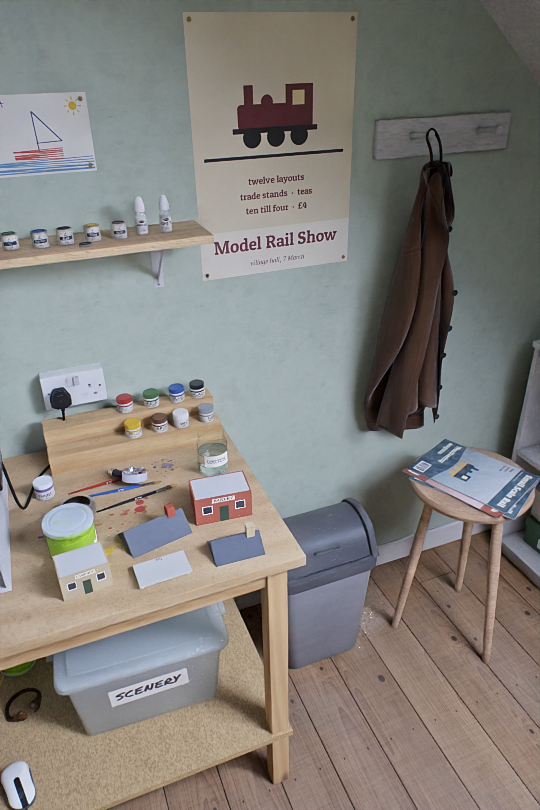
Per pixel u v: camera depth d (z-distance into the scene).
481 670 1.875
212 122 1.351
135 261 1.430
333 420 1.877
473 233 1.750
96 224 1.278
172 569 1.154
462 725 1.724
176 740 1.478
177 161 1.363
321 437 1.890
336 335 1.736
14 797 1.346
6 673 1.632
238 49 1.303
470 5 1.446
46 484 1.344
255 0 1.274
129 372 1.552
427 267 1.539
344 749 1.671
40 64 1.187
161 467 1.464
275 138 1.418
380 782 1.594
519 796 1.556
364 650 1.947
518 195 1.748
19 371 1.447
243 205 1.463
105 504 1.347
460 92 1.538
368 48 1.404
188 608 1.191
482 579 2.198
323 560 1.708
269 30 1.309
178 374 1.607
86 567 1.104
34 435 1.535
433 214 1.490
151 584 1.126
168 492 1.379
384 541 2.231
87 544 1.187
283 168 1.457
